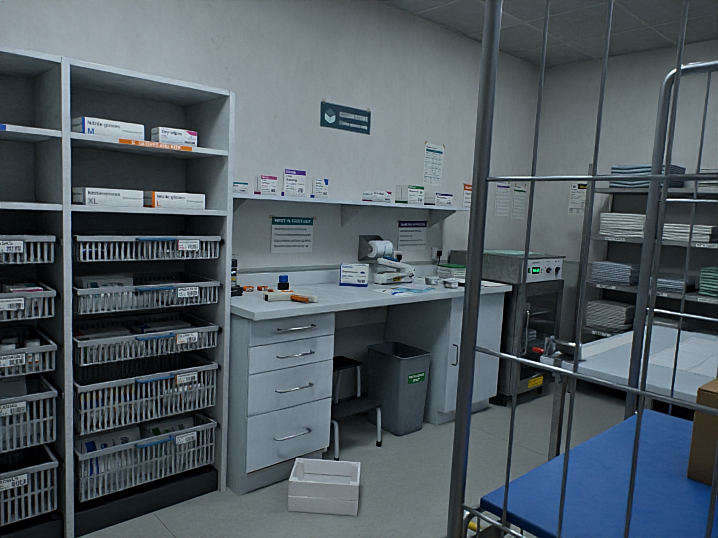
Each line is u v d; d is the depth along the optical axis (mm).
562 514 753
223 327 2520
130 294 2313
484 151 814
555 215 4850
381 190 3385
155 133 2304
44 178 2186
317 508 2462
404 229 3895
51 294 2026
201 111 2598
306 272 3321
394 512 2506
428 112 3927
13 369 1979
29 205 1936
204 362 2600
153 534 2253
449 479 2842
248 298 2741
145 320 2671
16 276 2305
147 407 2366
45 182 2177
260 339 2494
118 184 2538
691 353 2198
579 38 4036
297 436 2707
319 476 2675
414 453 3127
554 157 4835
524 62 4658
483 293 3549
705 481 943
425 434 3402
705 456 941
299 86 3167
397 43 3645
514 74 4580
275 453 2627
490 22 795
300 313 2568
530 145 4870
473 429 3518
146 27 2561
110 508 2284
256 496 2585
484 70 805
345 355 3659
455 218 4276
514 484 910
